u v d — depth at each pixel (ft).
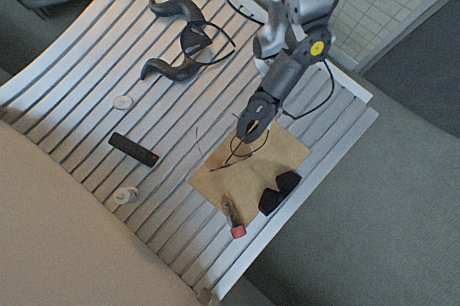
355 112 2.304
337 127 2.299
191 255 2.254
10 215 1.513
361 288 4.477
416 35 3.563
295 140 2.293
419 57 3.767
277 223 2.245
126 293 1.590
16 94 2.467
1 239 1.365
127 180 2.343
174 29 2.459
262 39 1.943
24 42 5.173
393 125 4.709
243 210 2.256
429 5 3.299
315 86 2.343
